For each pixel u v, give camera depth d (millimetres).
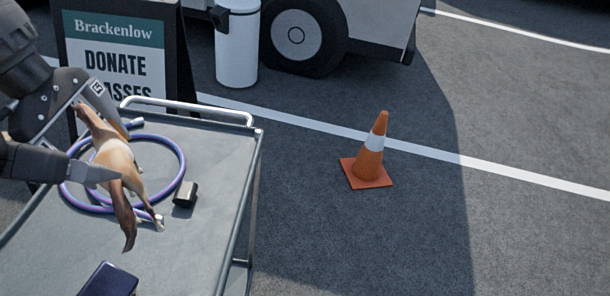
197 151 1065
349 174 2284
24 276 738
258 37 2685
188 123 1144
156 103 1176
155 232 856
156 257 811
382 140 2115
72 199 871
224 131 1144
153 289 758
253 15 2504
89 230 835
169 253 822
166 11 1653
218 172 1016
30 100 419
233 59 2654
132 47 1726
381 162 2234
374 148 2136
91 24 1678
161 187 954
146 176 974
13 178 330
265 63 3074
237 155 1074
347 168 2321
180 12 1744
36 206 858
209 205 931
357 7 2647
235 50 2610
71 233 823
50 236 810
